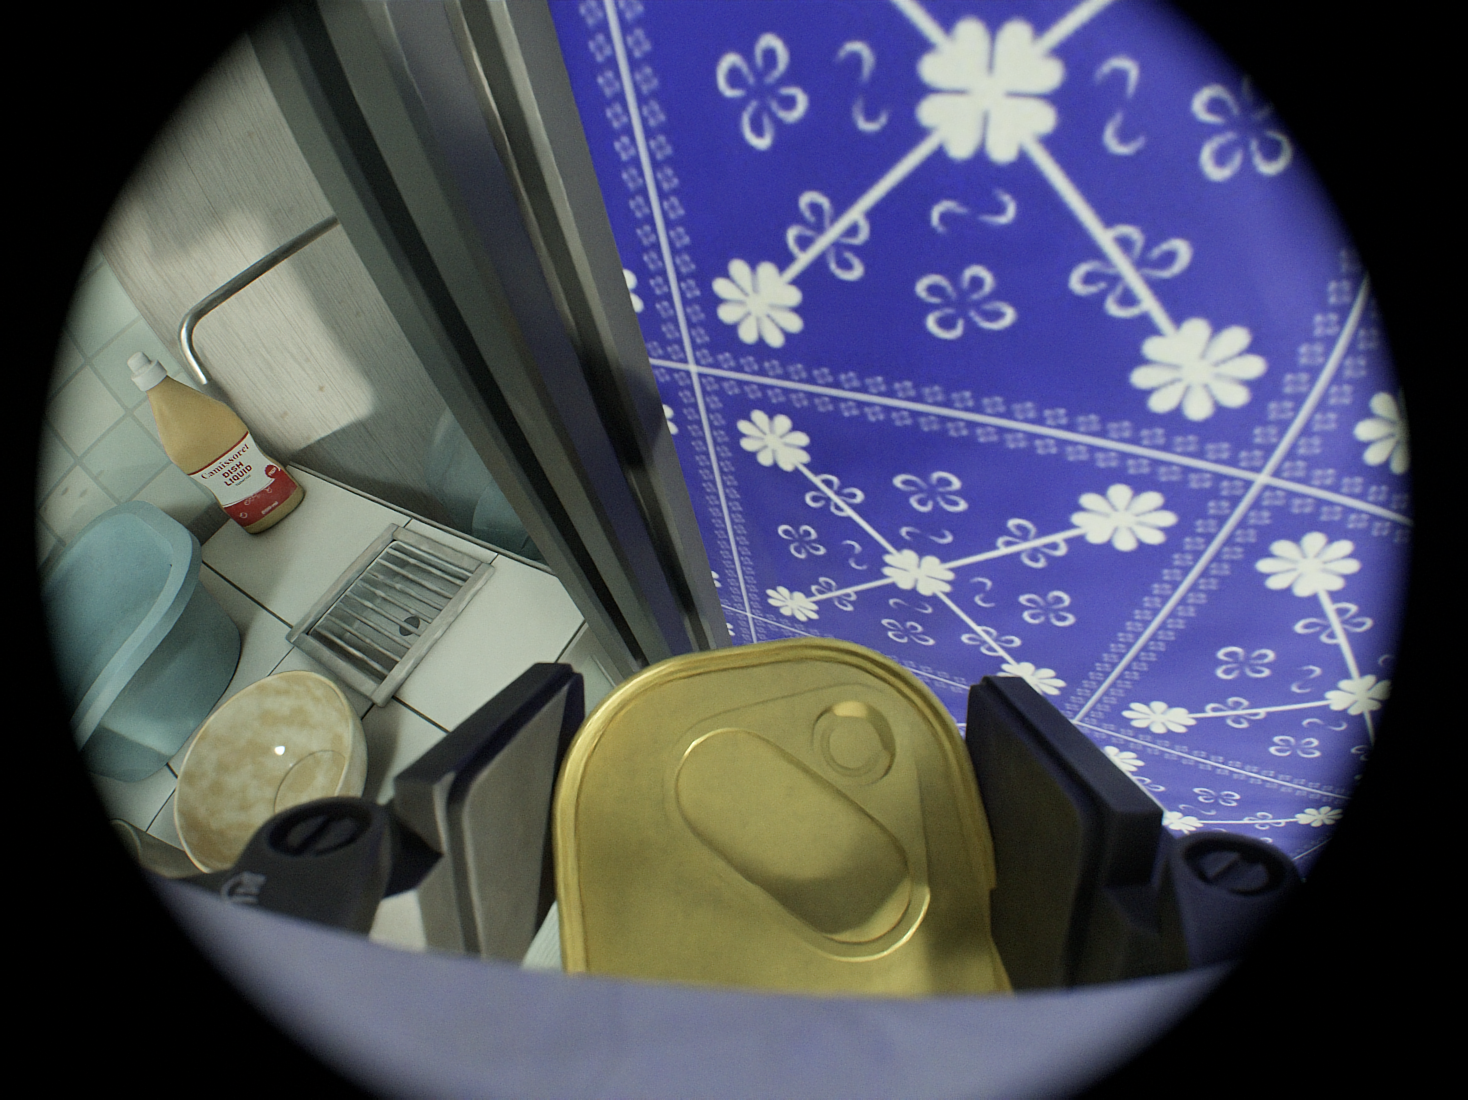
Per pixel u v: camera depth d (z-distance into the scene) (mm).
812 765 80
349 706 381
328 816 54
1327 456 73
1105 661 130
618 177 93
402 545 571
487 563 537
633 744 84
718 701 86
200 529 632
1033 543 114
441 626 490
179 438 512
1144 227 66
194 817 352
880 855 77
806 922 73
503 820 65
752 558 165
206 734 384
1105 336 78
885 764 82
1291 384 69
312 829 50
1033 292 78
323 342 710
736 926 73
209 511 637
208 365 596
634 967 72
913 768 80
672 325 113
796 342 103
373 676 516
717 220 92
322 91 68
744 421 124
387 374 804
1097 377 83
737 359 112
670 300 108
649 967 72
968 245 78
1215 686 119
